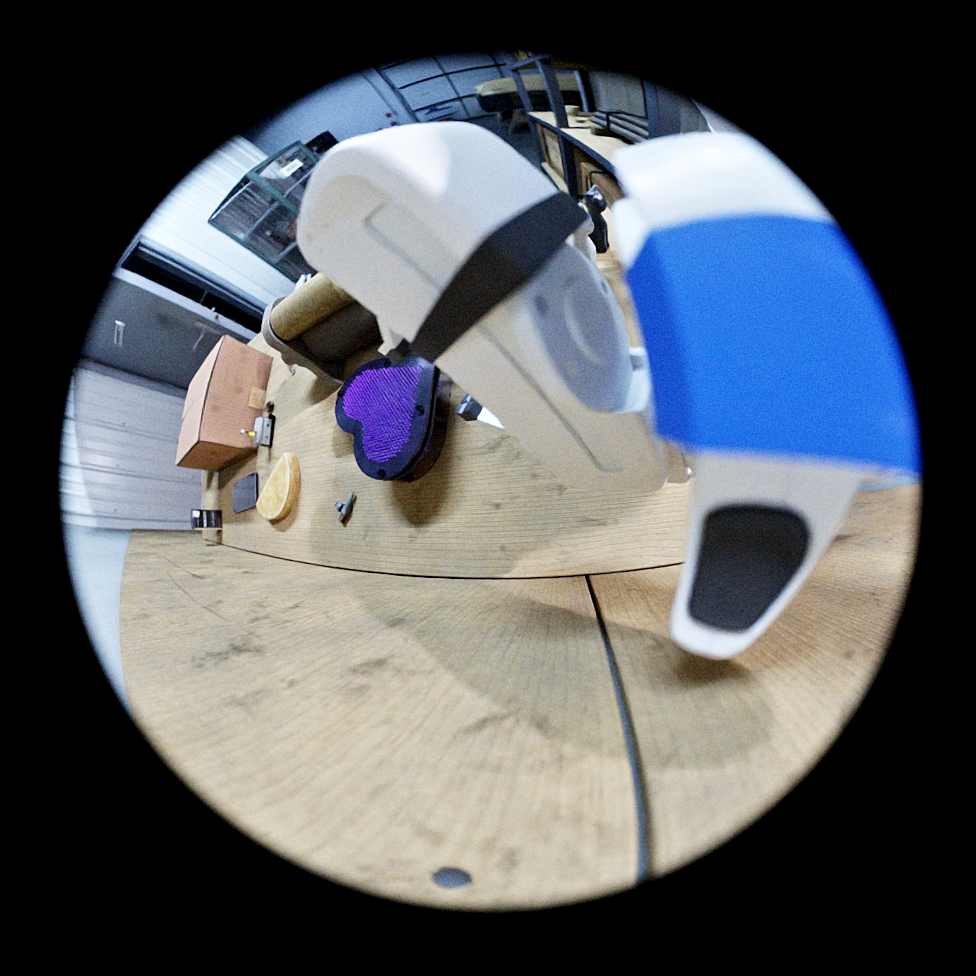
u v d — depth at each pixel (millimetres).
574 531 273
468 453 310
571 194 971
